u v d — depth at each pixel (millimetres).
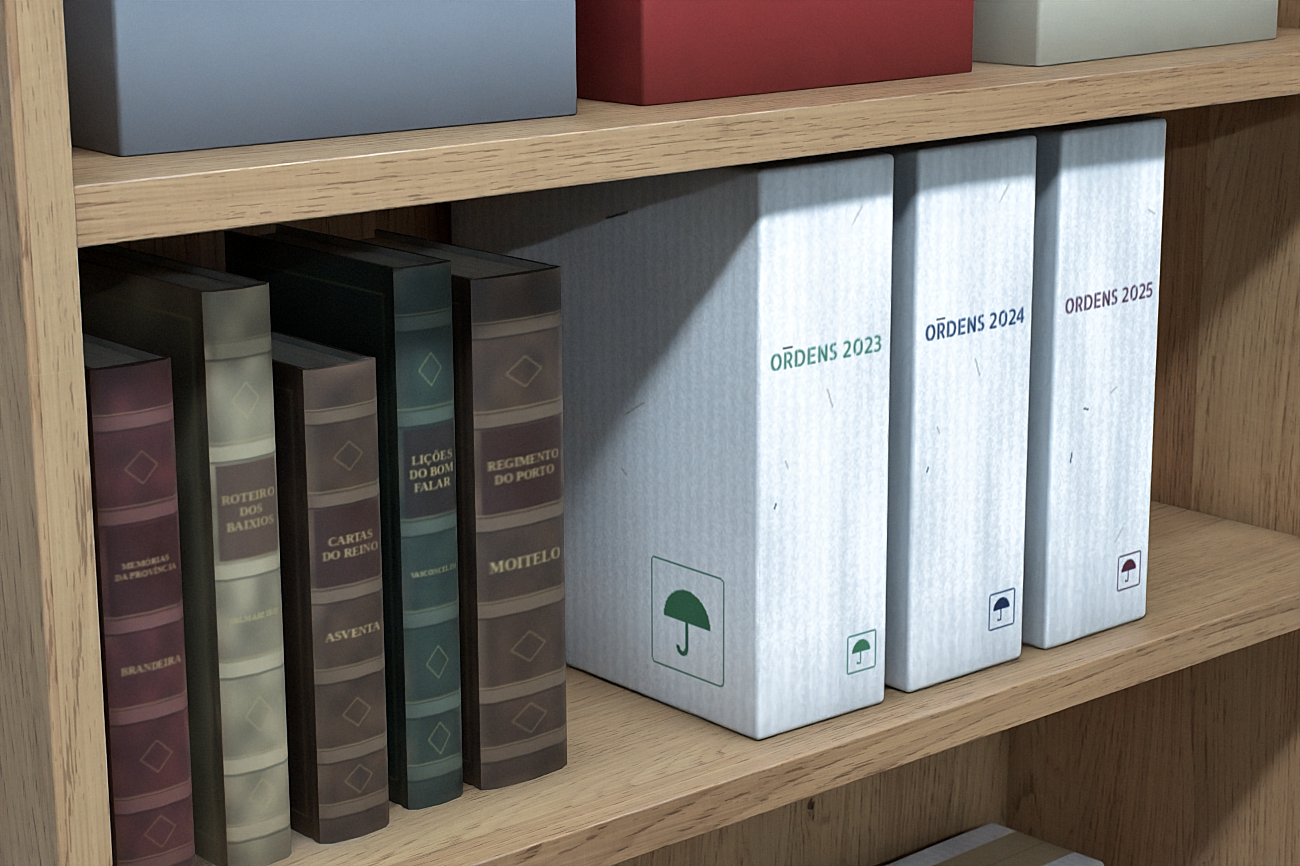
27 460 907
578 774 1172
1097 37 1311
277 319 1150
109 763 1023
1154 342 1353
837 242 1184
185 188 926
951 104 1182
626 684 1281
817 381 1192
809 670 1223
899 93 1170
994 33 1296
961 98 1185
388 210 1341
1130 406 1349
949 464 1263
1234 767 1611
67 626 924
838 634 1232
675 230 1198
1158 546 1526
